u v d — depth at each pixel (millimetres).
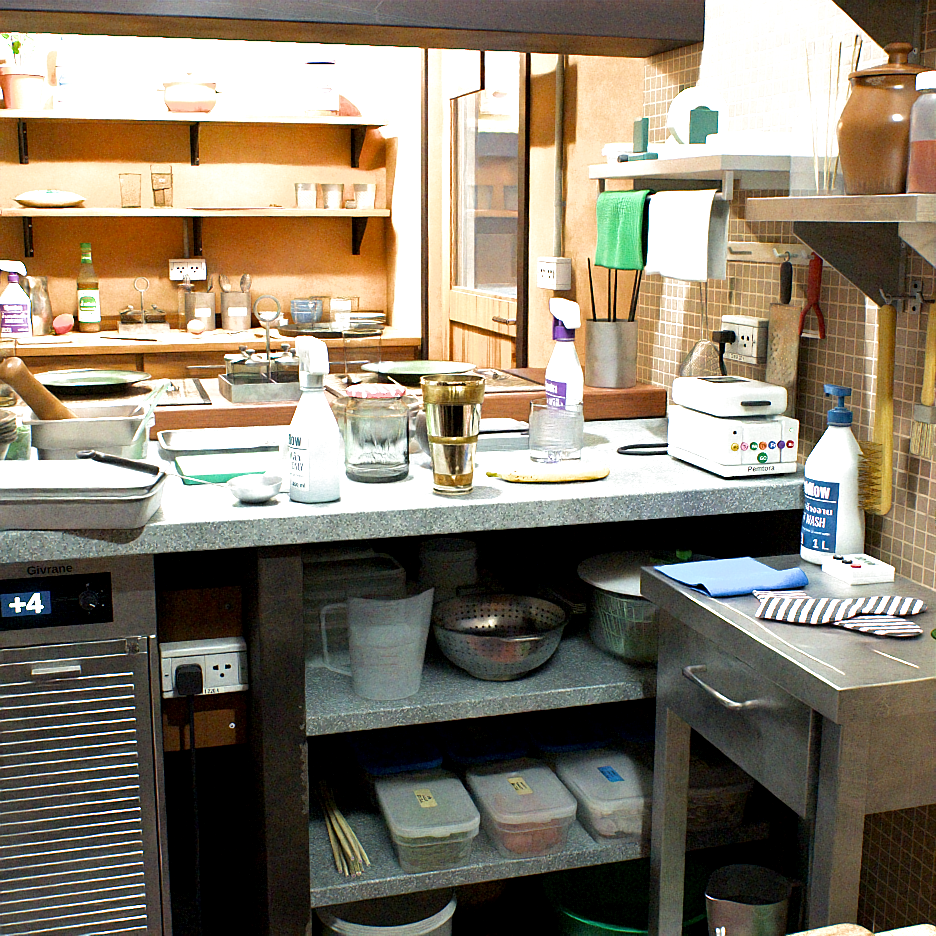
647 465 1964
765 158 1751
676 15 2187
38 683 1642
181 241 4334
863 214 1458
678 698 1699
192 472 1821
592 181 2722
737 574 1707
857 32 1782
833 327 1882
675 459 2013
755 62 2052
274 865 1742
